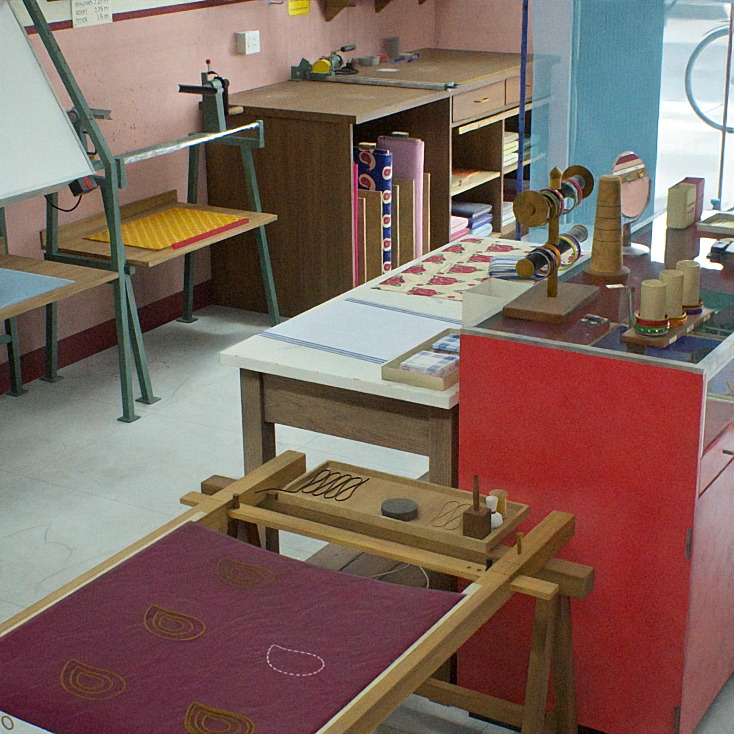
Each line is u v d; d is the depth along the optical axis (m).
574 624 2.922
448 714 3.172
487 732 3.106
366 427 3.101
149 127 5.573
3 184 4.247
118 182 4.787
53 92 4.533
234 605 2.429
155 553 2.594
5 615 3.613
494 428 2.883
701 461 2.694
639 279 3.693
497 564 2.538
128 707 2.141
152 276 5.737
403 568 3.435
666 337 2.747
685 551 2.742
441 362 3.020
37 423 4.841
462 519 2.794
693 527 2.720
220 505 2.783
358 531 2.818
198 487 4.333
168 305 5.857
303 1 6.327
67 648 2.295
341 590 2.471
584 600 2.893
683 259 3.829
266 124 5.688
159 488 4.329
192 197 5.676
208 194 5.941
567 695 2.774
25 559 3.901
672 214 3.576
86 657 2.272
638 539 2.787
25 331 5.166
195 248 5.076
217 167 5.876
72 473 4.443
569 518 2.710
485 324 2.910
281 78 6.284
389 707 2.171
